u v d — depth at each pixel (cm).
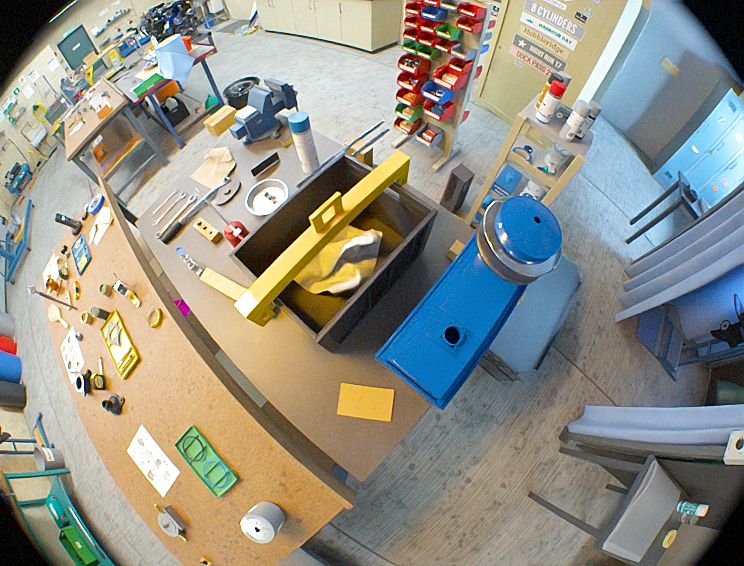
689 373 146.7
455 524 127.3
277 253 74.6
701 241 91.2
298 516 59.2
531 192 140.3
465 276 57.5
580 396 150.2
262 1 254.6
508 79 192.5
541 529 120.5
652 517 53.4
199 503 58.3
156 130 240.6
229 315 77.4
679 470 54.8
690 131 140.2
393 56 271.9
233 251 59.6
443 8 92.5
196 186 93.7
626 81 186.5
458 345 53.0
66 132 134.7
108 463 58.7
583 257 183.0
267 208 87.2
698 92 105.6
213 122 213.3
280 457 64.9
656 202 156.1
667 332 160.7
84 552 68.9
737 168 97.9
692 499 51.1
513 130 101.7
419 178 202.8
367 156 87.7
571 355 159.6
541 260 51.1
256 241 63.6
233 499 59.9
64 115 160.9
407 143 215.4
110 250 85.8
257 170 91.8
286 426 109.0
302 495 61.5
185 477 60.9
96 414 64.4
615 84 202.9
